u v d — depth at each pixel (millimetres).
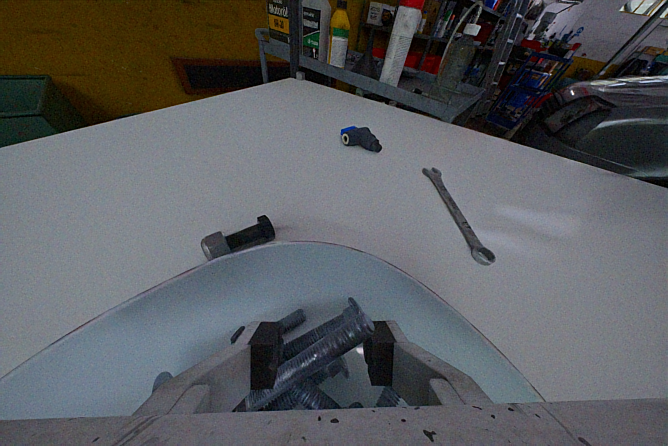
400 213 225
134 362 94
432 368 58
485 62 4464
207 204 191
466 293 166
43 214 159
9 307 115
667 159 947
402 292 125
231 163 242
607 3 6530
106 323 87
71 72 1218
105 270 137
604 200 323
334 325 112
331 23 626
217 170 229
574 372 136
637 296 192
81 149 219
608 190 352
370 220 210
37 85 1141
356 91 2643
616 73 7241
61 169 195
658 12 4286
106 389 87
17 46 1062
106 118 1434
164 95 1548
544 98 5180
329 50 677
